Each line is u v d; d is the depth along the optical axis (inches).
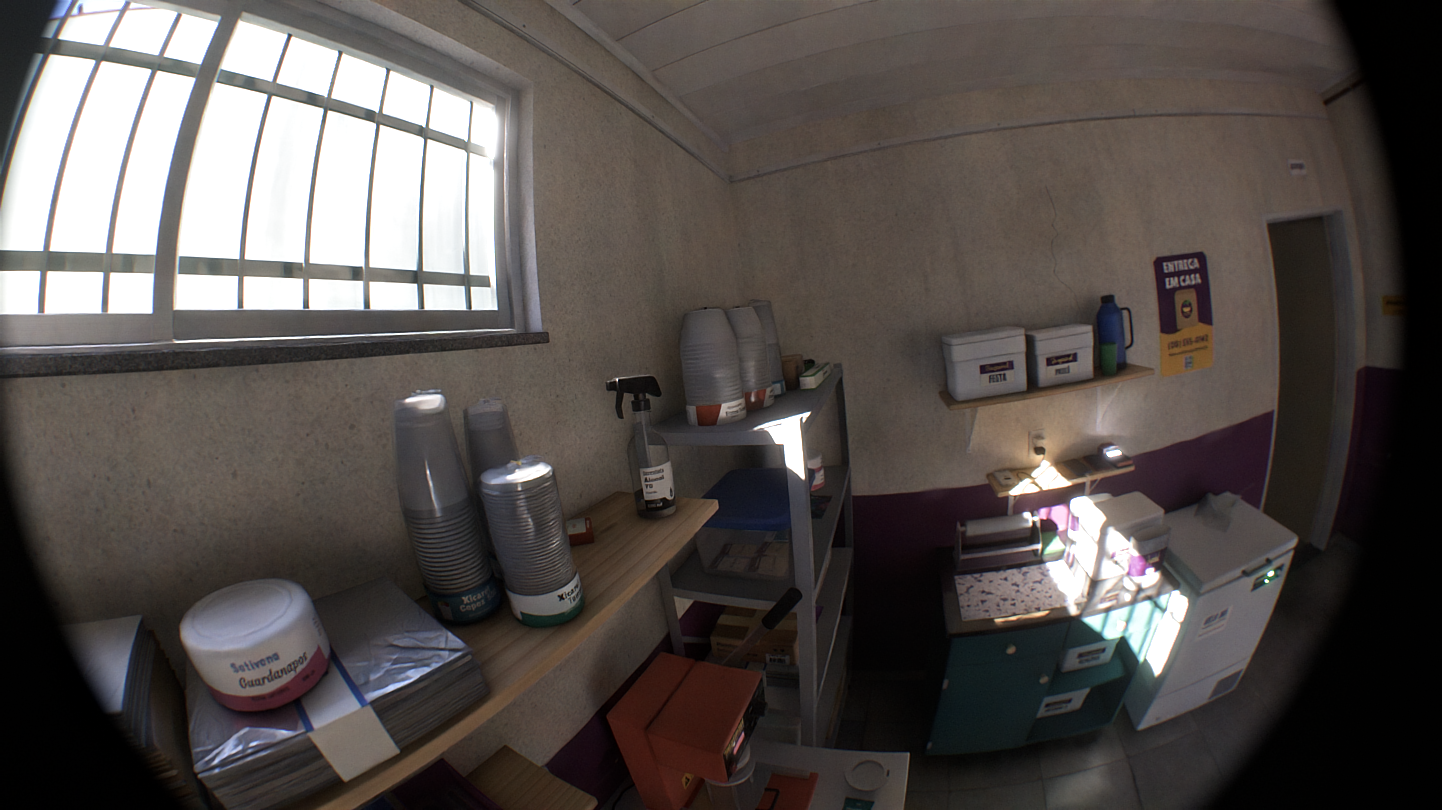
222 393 9.11
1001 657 31.86
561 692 21.19
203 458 7.73
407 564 15.39
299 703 4.63
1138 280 41.12
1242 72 20.78
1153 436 38.84
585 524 23.87
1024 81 47.25
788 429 29.59
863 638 60.12
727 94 54.59
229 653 3.66
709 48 43.57
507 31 26.16
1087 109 43.33
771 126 65.92
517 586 14.30
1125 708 22.07
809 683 28.01
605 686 25.13
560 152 31.69
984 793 23.21
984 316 53.89
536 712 18.67
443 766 11.05
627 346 37.33
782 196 67.81
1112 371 37.84
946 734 33.08
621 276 37.96
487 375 23.04
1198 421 33.96
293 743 3.28
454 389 20.70
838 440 63.97
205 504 7.26
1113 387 43.33
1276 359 23.60
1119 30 28.41
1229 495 24.40
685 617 38.20
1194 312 35.23
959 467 55.08
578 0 32.20
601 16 35.24
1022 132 49.48
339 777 3.68
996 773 25.77
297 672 5.25
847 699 54.61
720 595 32.10
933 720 34.94
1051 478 43.50
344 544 12.73
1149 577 23.87
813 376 45.52
